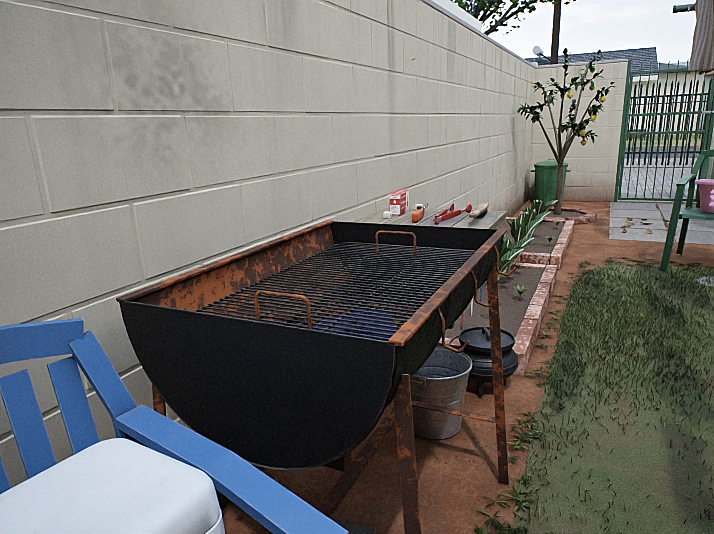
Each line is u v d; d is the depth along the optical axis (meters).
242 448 0.951
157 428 0.834
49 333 0.816
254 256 1.359
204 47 1.349
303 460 0.891
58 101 1.005
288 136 1.738
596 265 4.024
